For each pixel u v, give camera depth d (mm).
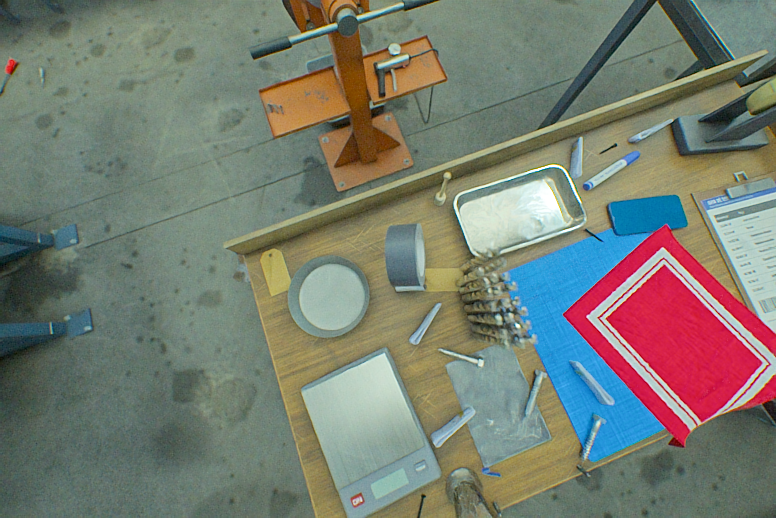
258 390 1348
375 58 1116
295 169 1566
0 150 1605
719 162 580
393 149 1572
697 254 544
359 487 454
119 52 1726
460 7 1769
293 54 1712
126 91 1672
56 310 1429
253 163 1576
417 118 1621
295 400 500
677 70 1667
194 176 1564
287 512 1249
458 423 470
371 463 450
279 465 1285
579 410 491
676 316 519
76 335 1394
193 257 1475
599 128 598
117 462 1294
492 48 1708
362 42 1725
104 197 1544
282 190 1543
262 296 536
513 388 500
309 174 1560
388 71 1104
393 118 1609
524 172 545
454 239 554
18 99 1669
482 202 566
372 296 534
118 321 1416
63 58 1721
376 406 466
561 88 1651
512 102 1636
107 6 1794
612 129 597
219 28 1754
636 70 1670
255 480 1275
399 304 531
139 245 1490
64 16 1782
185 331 1403
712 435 1294
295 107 1076
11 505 1264
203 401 1340
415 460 461
